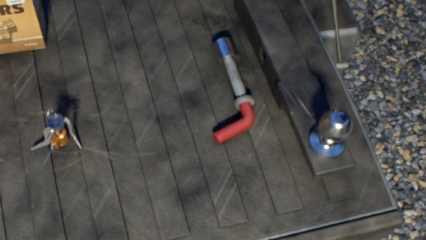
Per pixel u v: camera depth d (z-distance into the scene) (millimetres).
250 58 798
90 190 729
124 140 756
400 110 1702
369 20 1832
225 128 734
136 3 840
